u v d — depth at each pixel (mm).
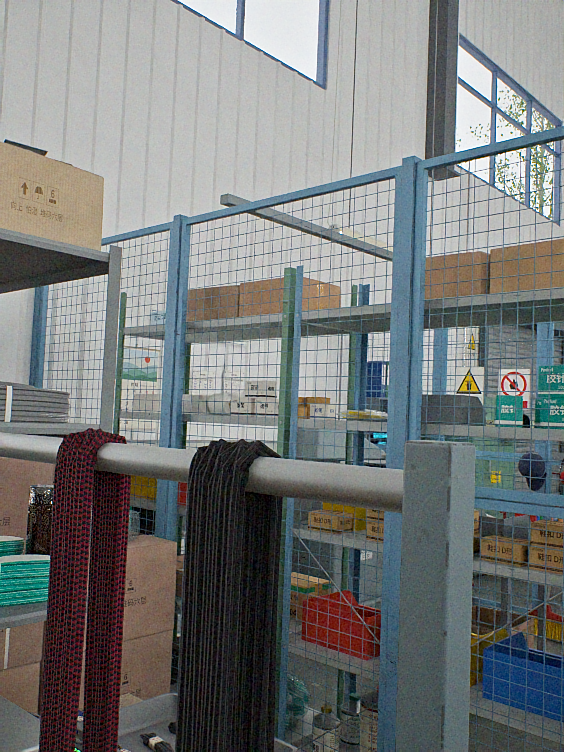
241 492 475
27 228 1612
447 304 2361
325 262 6070
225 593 468
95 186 1753
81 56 4346
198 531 490
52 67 4201
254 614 508
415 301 2371
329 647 2661
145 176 4681
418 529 385
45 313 4037
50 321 4174
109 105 4490
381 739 2337
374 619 2581
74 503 595
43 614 1591
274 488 464
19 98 4047
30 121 4095
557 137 2088
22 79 4062
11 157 1585
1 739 1138
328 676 3908
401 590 390
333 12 6188
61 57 4245
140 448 570
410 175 2409
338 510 2790
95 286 4401
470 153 2273
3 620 1523
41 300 4038
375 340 6601
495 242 8393
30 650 2506
